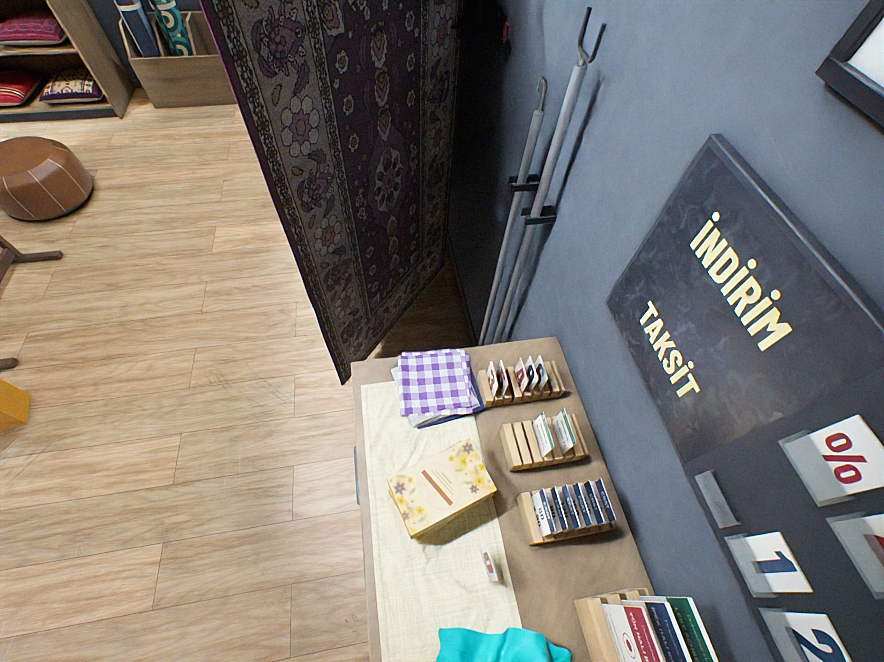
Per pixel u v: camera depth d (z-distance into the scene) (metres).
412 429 0.899
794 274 0.412
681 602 0.576
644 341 0.667
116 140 2.872
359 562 1.542
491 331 1.698
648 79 0.608
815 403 0.408
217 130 2.976
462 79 1.667
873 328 0.351
